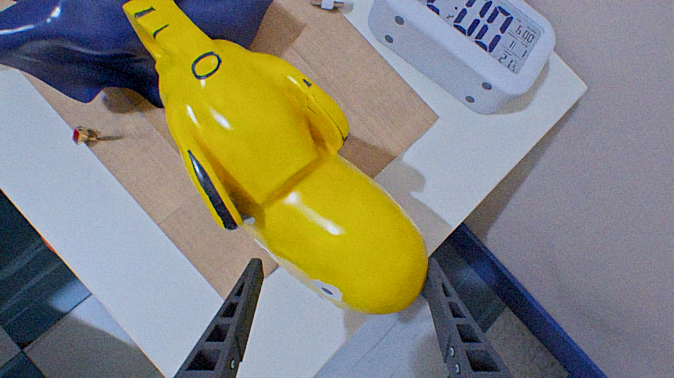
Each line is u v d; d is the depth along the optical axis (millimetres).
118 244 248
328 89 290
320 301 262
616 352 643
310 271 147
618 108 351
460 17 275
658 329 521
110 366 683
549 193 500
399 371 764
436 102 309
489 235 699
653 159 360
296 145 131
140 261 248
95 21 198
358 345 761
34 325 676
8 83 257
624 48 313
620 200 421
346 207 137
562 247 558
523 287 733
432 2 273
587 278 563
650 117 335
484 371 129
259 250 258
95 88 242
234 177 131
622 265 489
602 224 466
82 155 255
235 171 128
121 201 254
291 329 255
